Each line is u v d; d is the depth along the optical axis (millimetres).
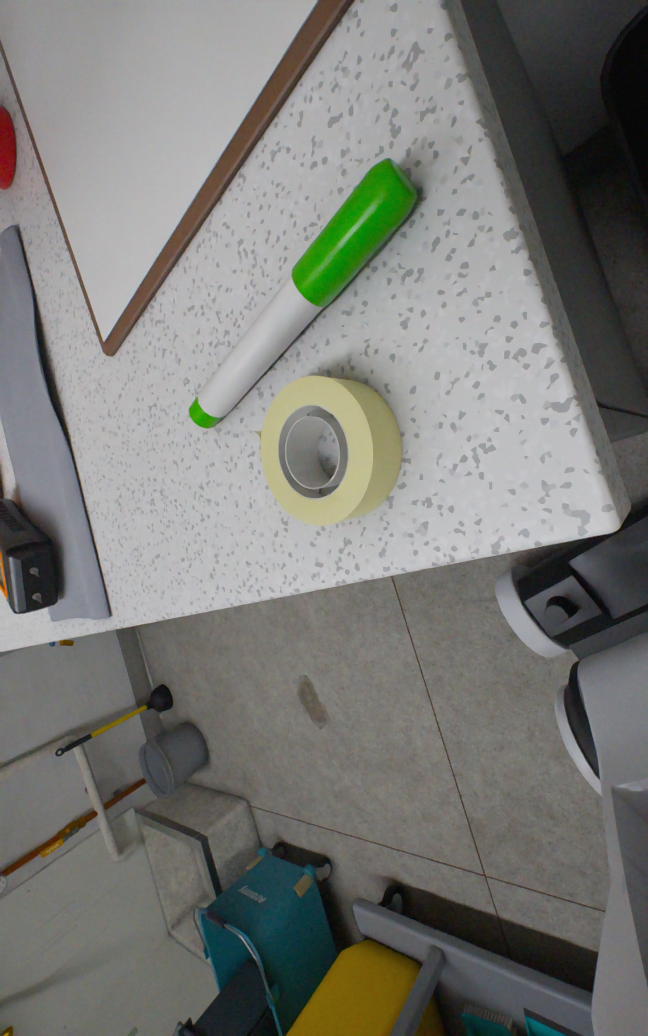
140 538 289
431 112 133
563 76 614
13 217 335
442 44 128
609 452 140
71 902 1867
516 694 1091
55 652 2072
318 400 153
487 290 131
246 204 185
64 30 243
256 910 1458
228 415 214
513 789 1136
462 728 1202
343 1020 1105
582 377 138
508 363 130
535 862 1130
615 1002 242
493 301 130
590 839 1033
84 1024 1781
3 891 1636
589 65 609
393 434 152
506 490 136
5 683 1907
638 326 827
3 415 411
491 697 1134
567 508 126
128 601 315
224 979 1547
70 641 1917
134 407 268
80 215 264
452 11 133
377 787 1437
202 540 244
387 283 150
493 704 1134
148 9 198
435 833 1317
